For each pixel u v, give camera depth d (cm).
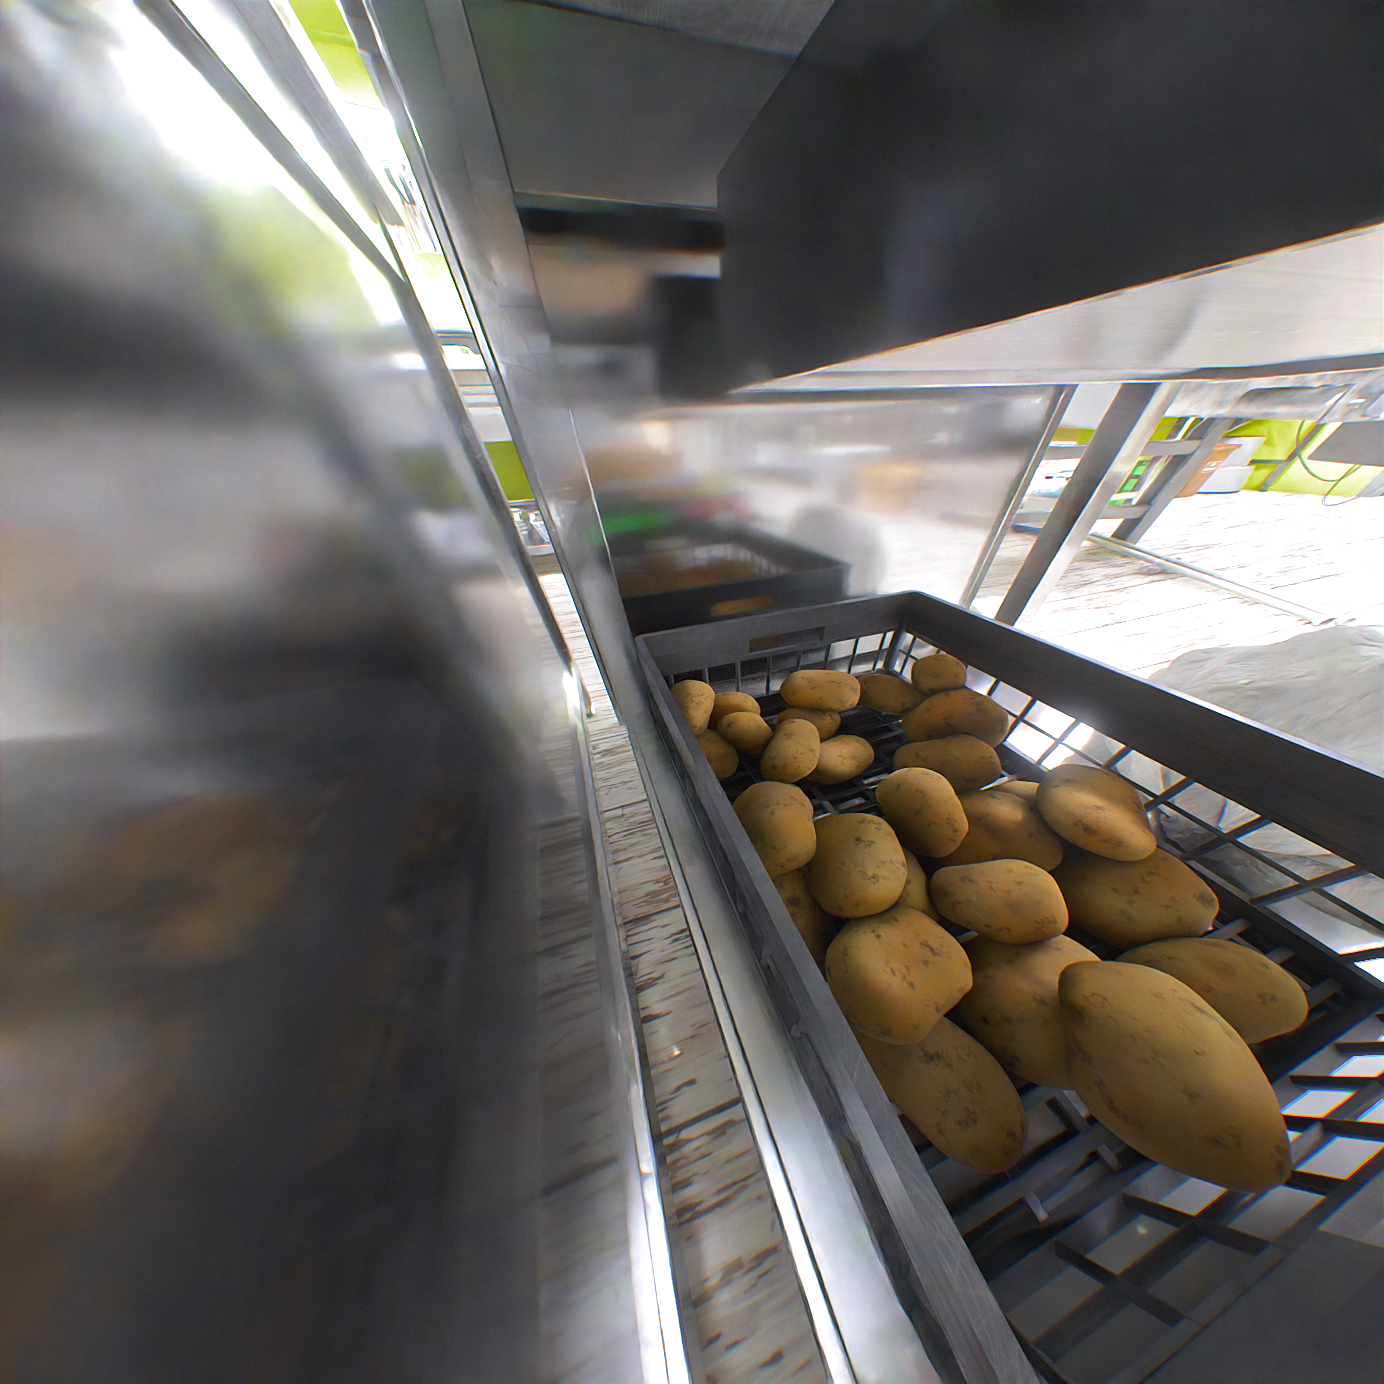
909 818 30.3
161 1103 5.2
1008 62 9.5
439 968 11.2
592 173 22.4
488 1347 8.7
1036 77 9.2
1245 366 36.8
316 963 7.8
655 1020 39.4
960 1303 9.5
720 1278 27.2
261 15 18.7
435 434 31.1
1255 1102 15.7
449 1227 8.8
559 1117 15.0
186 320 10.0
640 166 22.8
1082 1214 18.3
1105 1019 18.7
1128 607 118.3
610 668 44.7
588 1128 17.1
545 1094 14.6
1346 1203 13.6
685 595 47.6
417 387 30.5
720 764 41.1
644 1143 22.2
